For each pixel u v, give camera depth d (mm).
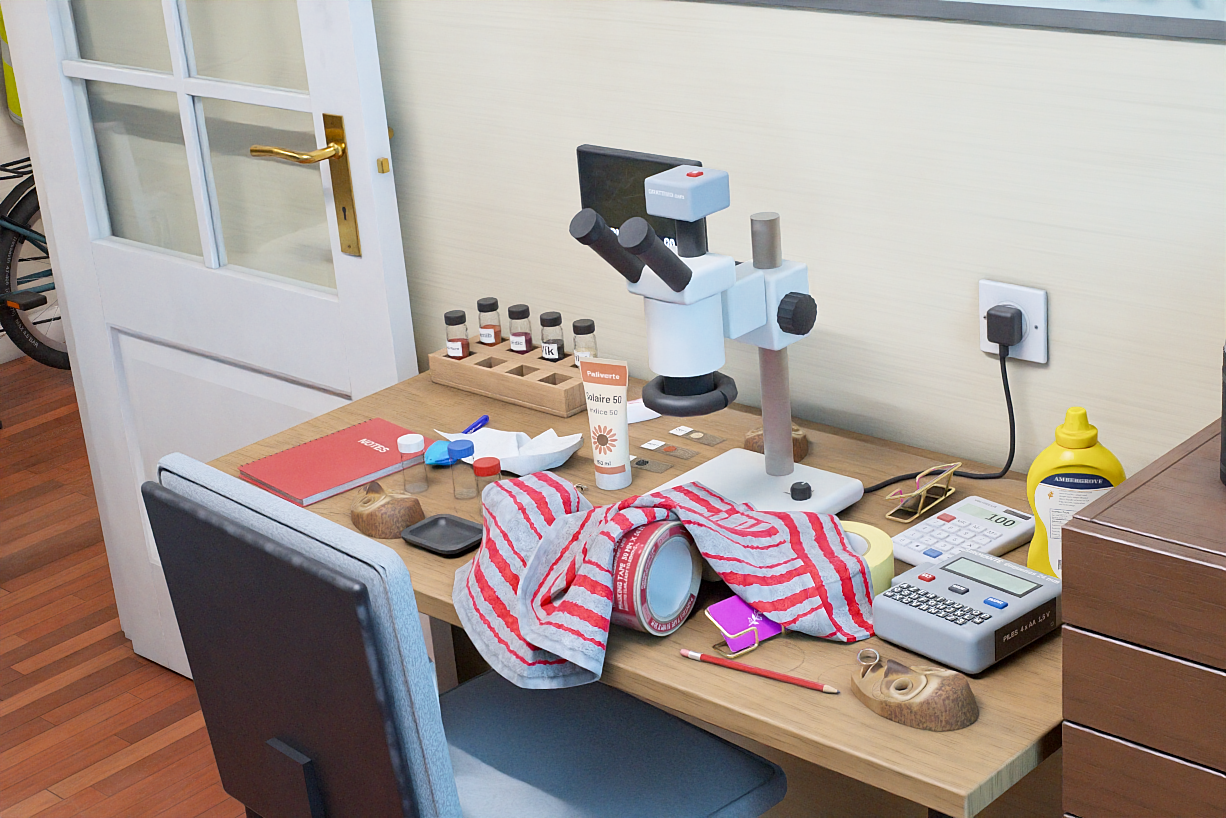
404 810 1991
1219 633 1617
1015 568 1998
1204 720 1654
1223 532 1649
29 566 4129
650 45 2519
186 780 3300
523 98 2706
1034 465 2012
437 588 2180
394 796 1992
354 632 1916
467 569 2189
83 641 3795
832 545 2081
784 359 2253
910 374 2405
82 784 3316
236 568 2060
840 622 2010
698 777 2315
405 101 2873
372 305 2886
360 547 1919
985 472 2340
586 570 2001
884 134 2317
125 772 3339
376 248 2837
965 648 1890
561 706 2470
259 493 2058
